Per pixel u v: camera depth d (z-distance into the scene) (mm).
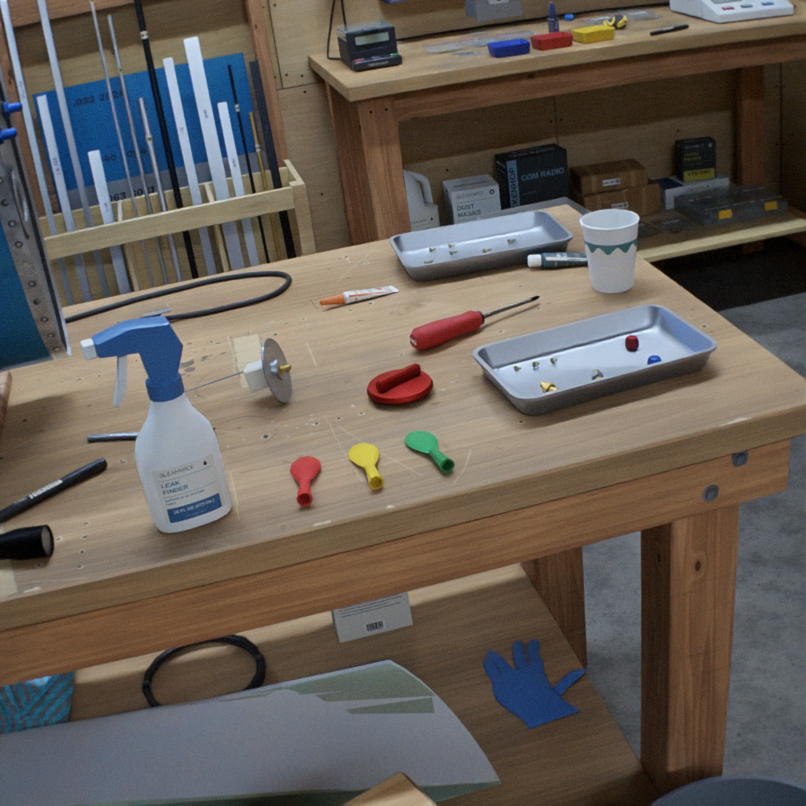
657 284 1418
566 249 1544
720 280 3520
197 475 1013
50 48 2857
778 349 3038
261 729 1567
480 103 2796
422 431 1138
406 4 3153
